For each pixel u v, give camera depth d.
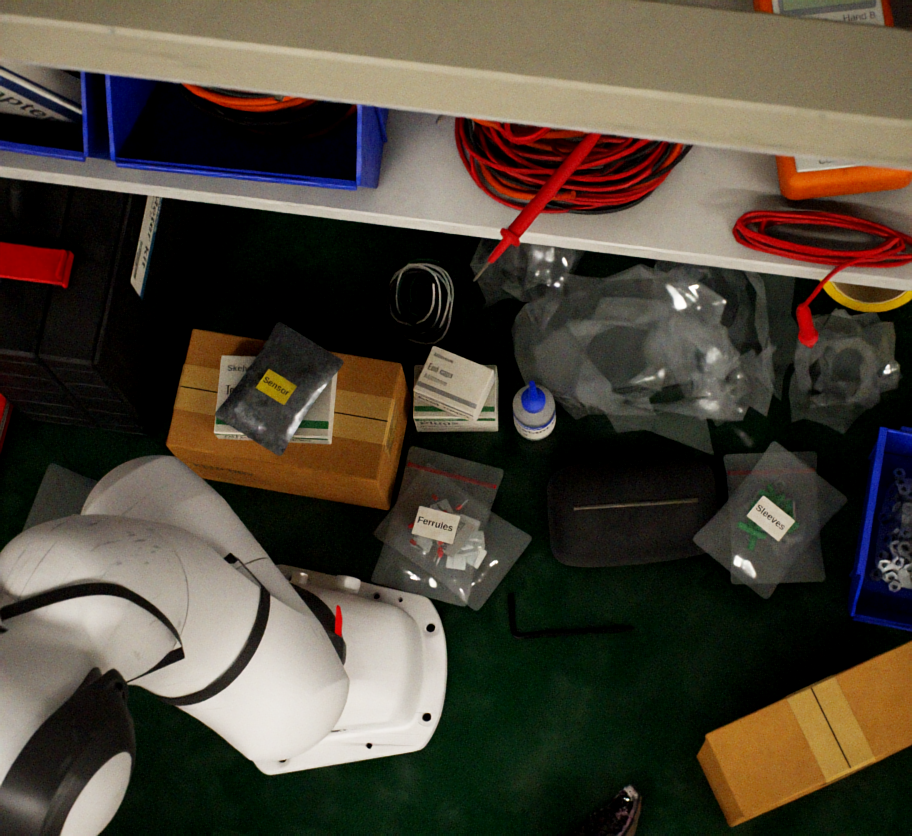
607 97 0.771
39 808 1.146
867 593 1.827
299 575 1.792
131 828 1.812
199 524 1.490
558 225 1.419
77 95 1.384
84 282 1.688
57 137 1.454
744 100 0.760
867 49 0.763
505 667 1.831
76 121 1.403
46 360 1.683
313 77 0.795
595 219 1.419
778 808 1.786
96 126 1.378
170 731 1.833
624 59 0.767
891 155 0.782
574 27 0.772
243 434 1.758
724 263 1.415
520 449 1.884
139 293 1.766
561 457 1.879
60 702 1.176
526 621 1.841
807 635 1.824
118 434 1.909
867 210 1.410
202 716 1.454
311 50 0.775
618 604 1.841
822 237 1.407
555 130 1.379
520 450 1.883
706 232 1.412
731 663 1.821
